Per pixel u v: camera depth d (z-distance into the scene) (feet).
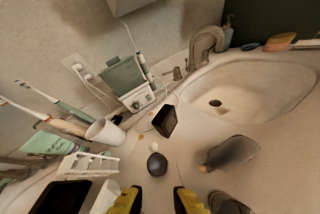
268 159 0.382
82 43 0.773
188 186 0.423
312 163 0.318
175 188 0.247
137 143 0.731
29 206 0.961
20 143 0.985
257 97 1.115
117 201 0.191
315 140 0.358
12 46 0.580
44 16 0.581
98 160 0.530
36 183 0.959
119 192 0.396
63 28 0.663
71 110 0.776
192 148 0.545
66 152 0.706
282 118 0.471
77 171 0.377
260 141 0.440
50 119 0.533
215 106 1.287
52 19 0.608
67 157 0.416
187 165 0.490
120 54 0.977
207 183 0.405
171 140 0.638
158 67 1.251
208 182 0.406
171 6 0.926
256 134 0.469
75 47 0.766
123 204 0.185
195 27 1.208
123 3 0.590
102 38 0.821
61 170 0.365
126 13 0.784
